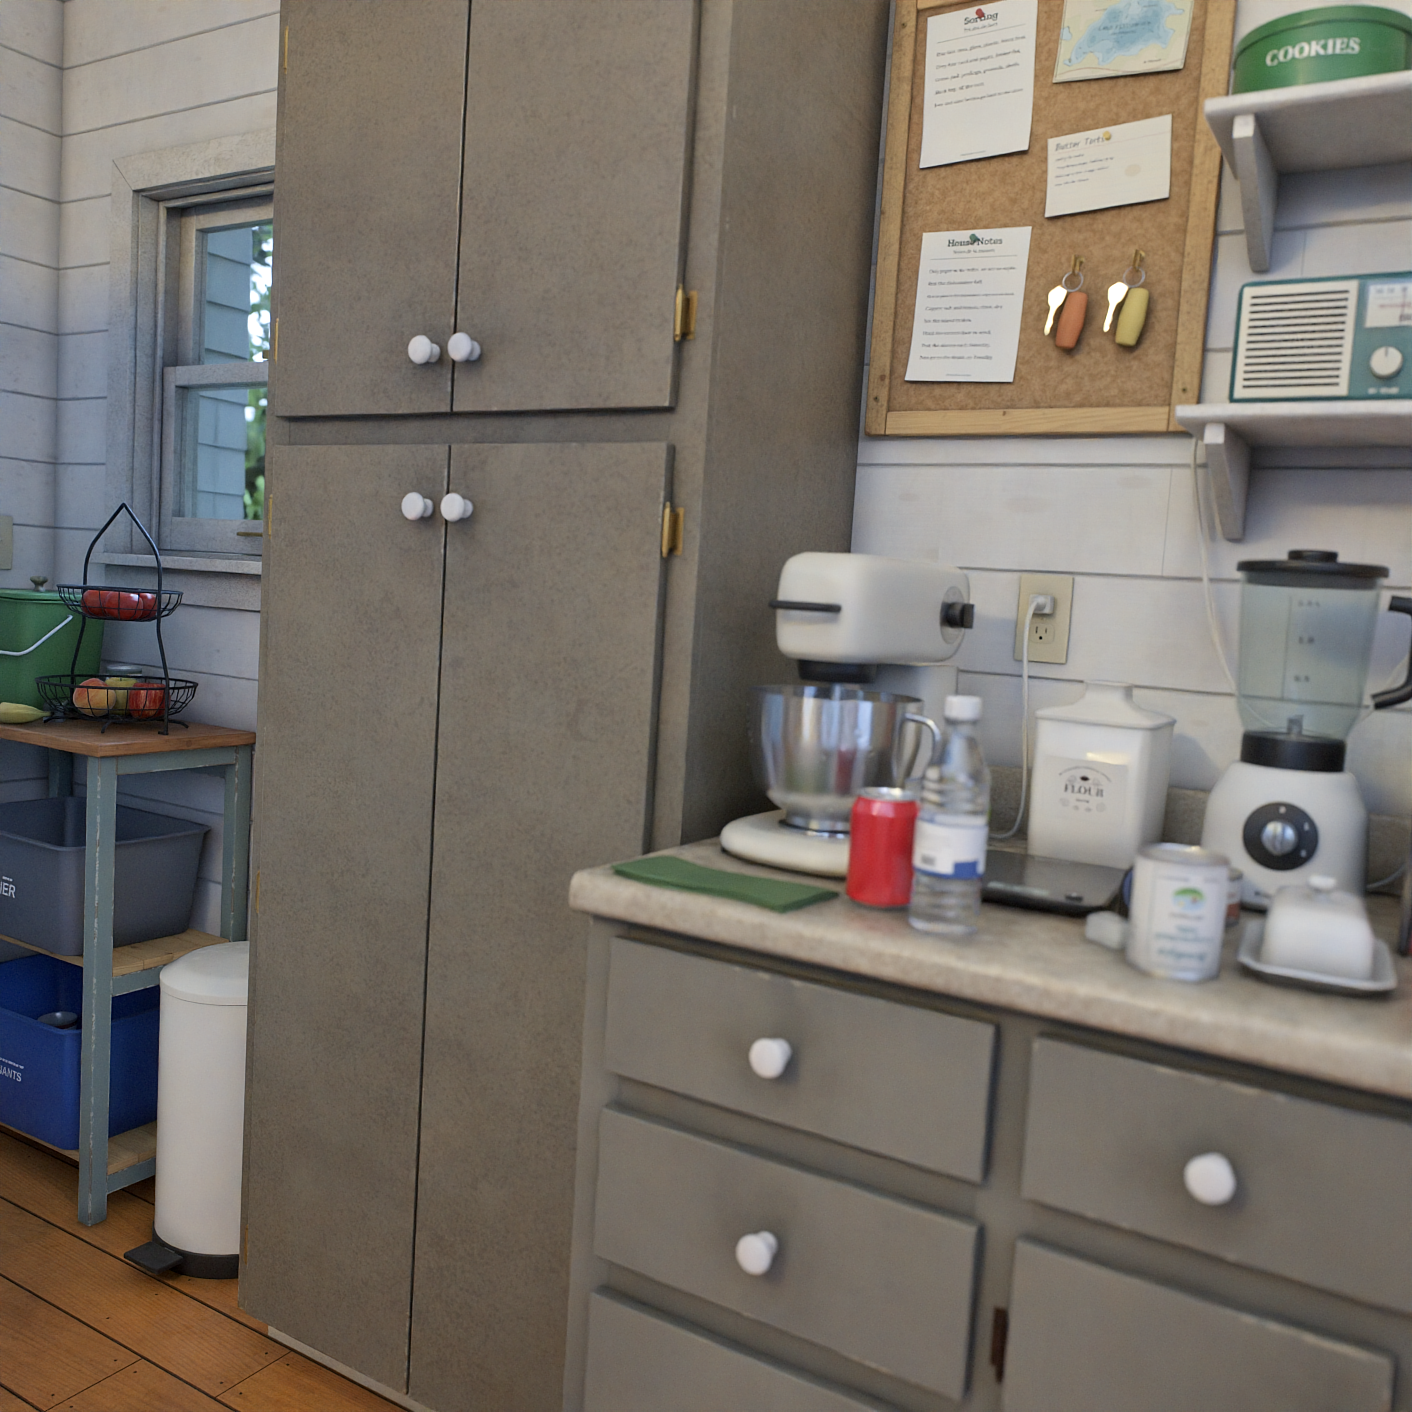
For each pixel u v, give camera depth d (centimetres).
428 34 159.8
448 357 160.3
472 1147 163.7
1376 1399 93.9
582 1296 134.9
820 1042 116.7
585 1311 134.7
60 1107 232.5
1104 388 160.1
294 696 177.6
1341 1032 93.6
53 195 271.8
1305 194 148.4
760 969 120.6
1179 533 157.2
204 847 256.9
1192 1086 99.8
